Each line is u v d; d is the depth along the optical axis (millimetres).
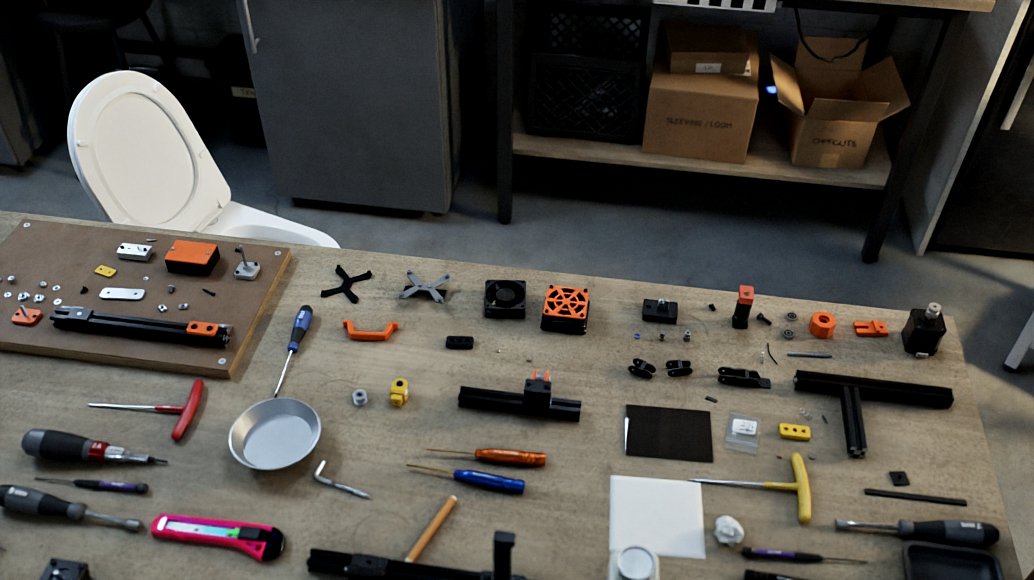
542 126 2736
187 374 1241
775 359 1274
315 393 1220
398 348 1280
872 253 2704
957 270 2720
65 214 2856
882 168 2665
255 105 2996
